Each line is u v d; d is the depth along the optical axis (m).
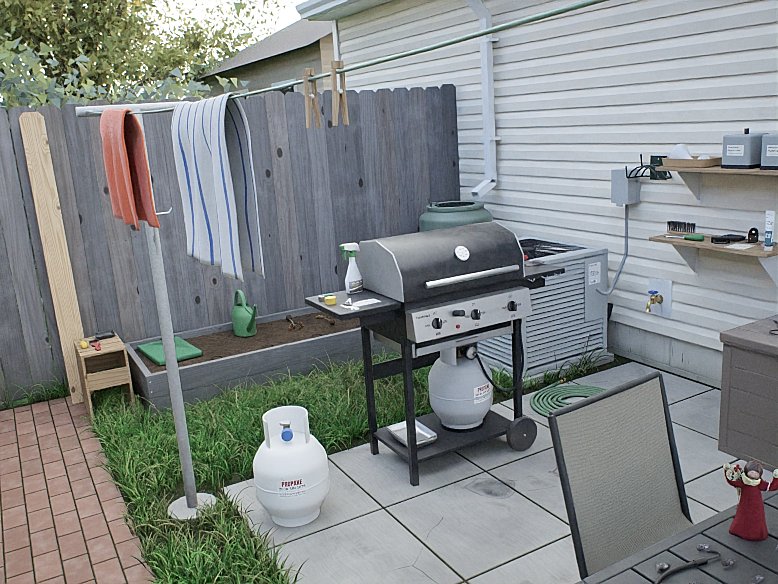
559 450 1.808
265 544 2.713
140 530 2.925
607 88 4.366
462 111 5.685
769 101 3.485
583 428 1.867
